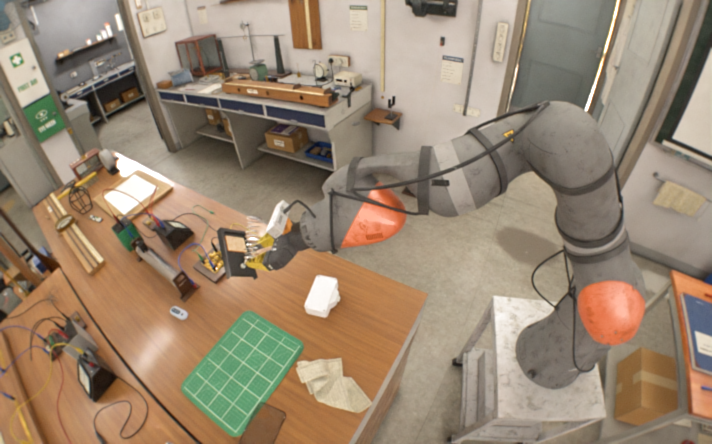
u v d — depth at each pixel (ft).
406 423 4.083
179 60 8.931
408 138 7.935
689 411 1.746
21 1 3.586
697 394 1.803
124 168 4.770
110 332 2.418
